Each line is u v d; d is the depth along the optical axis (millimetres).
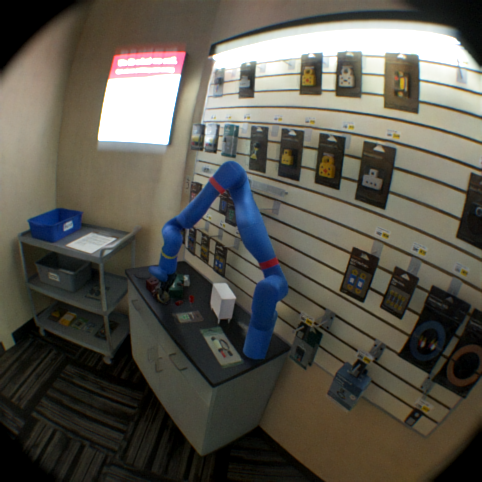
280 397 1166
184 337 1012
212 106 1295
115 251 1435
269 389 1161
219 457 1151
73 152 1594
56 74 1244
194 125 1281
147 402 1420
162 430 1251
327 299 912
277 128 987
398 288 629
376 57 626
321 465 975
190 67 1360
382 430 746
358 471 808
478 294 501
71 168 1637
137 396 1442
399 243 692
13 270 1405
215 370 877
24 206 1416
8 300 1370
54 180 1661
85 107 1471
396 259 704
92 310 1419
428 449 578
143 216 1727
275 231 1069
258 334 922
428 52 474
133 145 1562
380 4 529
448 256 574
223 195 1281
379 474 723
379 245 741
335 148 731
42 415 1023
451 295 506
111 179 1651
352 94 664
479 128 434
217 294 1134
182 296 1278
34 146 1344
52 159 1569
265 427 1278
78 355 1601
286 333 1078
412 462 617
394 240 704
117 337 1717
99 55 1322
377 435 760
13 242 1372
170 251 983
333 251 876
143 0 1149
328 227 881
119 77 1342
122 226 1765
